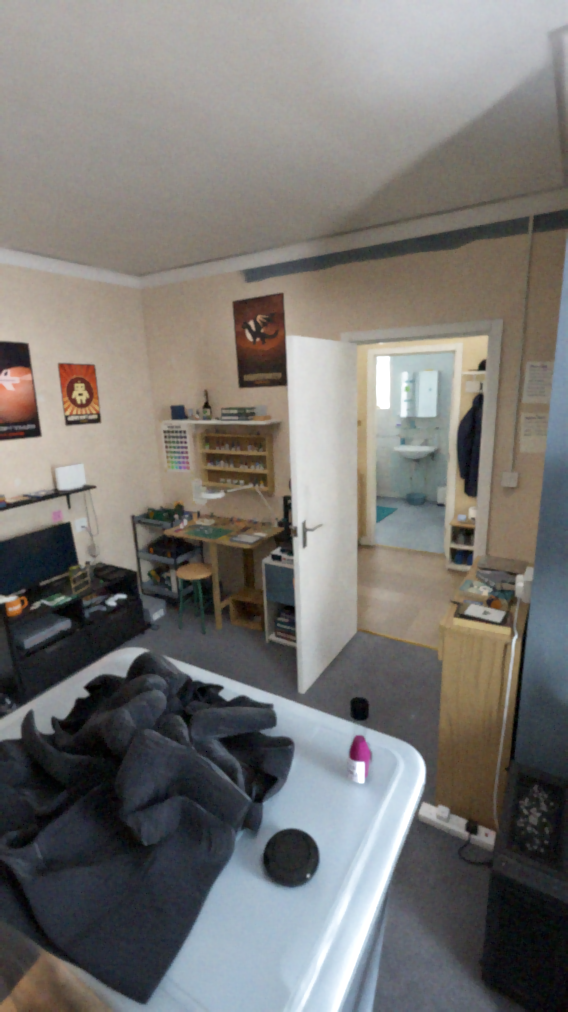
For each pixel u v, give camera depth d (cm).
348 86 138.0
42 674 281.2
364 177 200.7
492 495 272.4
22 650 277.4
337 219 251.9
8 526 300.6
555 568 153.9
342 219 252.2
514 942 131.5
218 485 367.0
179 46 119.2
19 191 201.7
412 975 144.8
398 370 677.7
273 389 330.5
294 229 265.8
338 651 315.1
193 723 61.7
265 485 352.5
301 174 195.5
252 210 234.1
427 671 293.9
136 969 40.4
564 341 138.4
